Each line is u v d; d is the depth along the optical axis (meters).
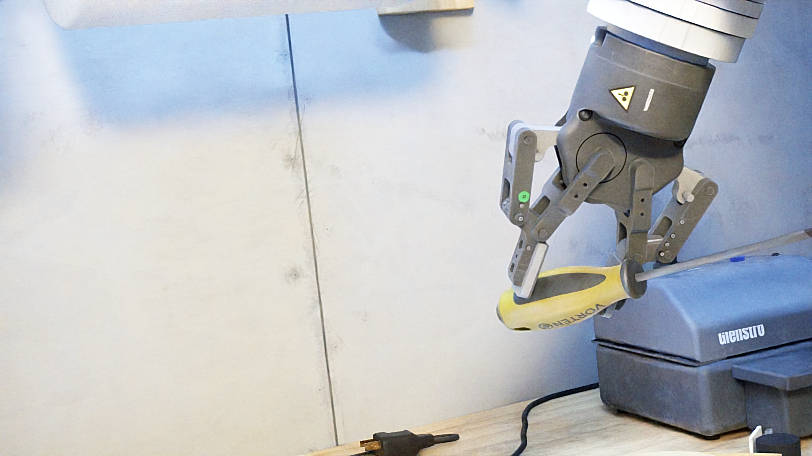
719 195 1.557
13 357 1.170
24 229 1.172
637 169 0.756
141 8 0.974
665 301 1.202
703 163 1.544
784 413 1.130
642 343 1.248
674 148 0.765
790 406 1.128
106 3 0.952
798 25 1.610
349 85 1.321
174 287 1.240
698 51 0.707
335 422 1.326
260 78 1.276
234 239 1.268
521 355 1.429
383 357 1.349
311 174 1.304
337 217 1.319
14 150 1.166
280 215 1.290
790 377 1.102
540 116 1.432
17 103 1.166
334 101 1.314
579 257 1.462
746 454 0.957
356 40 1.324
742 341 1.188
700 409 1.171
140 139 1.221
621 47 0.725
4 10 1.158
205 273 1.255
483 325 1.405
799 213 1.620
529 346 1.434
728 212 1.564
